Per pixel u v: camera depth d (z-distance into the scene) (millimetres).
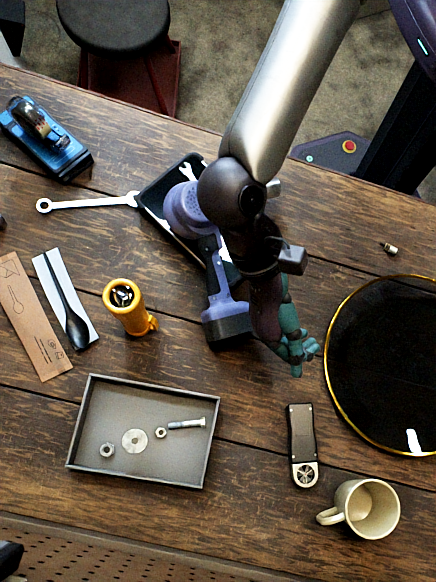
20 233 779
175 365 782
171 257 816
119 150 835
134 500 734
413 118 1230
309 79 493
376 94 2030
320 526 775
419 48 829
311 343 687
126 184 826
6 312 747
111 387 754
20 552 418
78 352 759
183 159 812
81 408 712
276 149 498
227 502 757
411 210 916
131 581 492
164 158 847
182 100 1865
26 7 1824
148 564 570
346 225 885
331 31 487
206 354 795
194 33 1931
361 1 506
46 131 747
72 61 1815
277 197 872
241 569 620
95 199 806
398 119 1289
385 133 1370
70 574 468
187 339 794
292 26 478
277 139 495
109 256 798
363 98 2014
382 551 785
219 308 731
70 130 826
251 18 1992
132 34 1410
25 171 800
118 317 652
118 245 804
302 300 843
